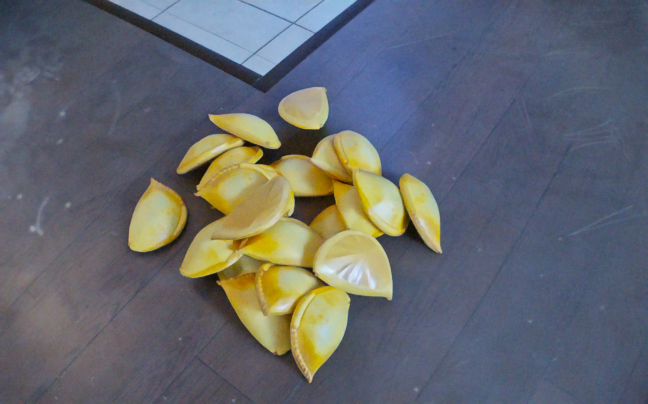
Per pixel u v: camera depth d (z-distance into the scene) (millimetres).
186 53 1243
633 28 1339
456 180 1028
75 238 960
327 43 1254
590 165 1049
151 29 1298
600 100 1159
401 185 927
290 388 809
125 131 1107
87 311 877
